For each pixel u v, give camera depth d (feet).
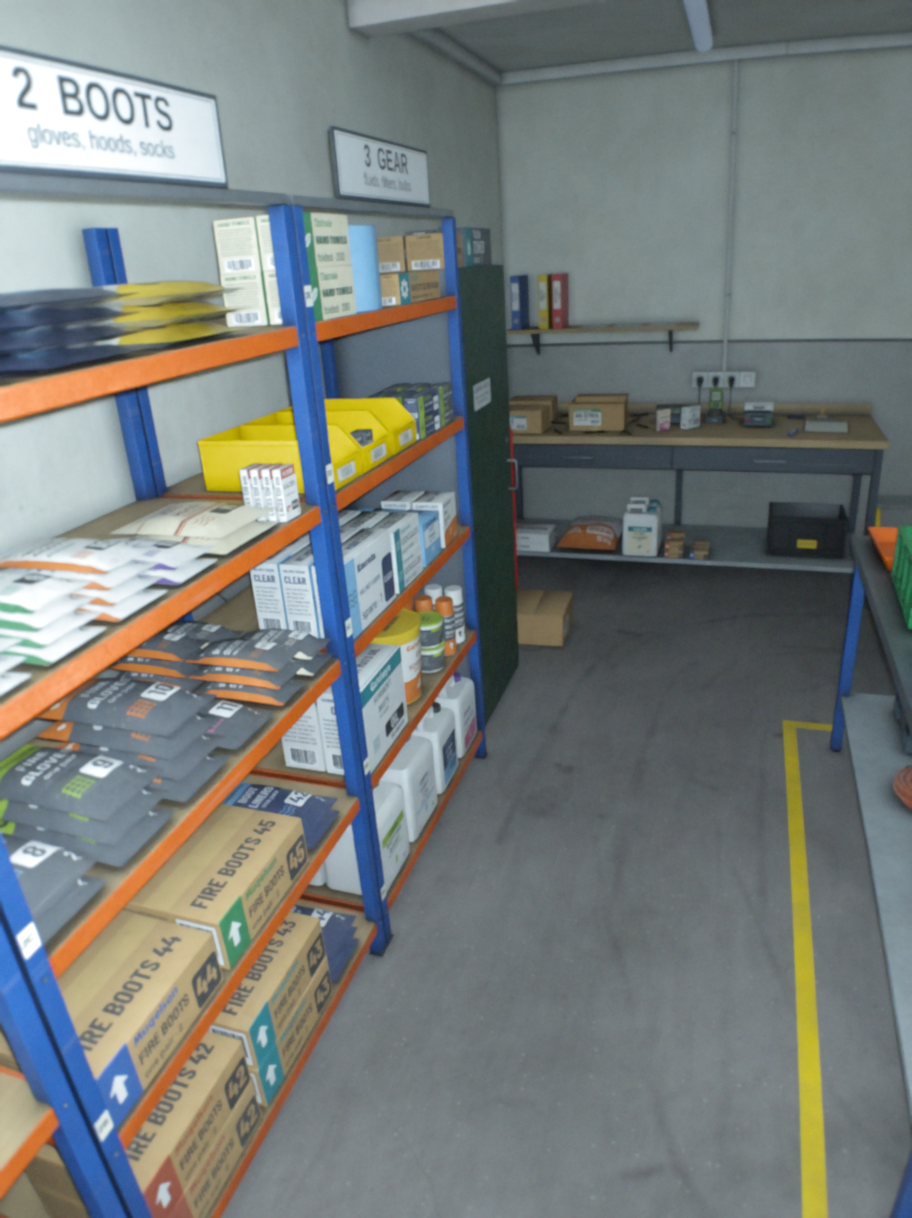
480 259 9.695
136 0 5.988
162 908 5.236
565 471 17.154
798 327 14.714
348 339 9.181
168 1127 4.849
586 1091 6.238
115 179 3.758
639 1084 6.260
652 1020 6.800
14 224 5.169
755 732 10.758
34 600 3.646
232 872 5.528
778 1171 5.536
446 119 12.424
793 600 14.592
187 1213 4.896
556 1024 6.832
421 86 11.396
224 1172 5.289
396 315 6.991
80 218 5.704
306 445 5.767
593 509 17.292
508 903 8.193
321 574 6.157
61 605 3.805
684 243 14.751
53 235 5.487
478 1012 6.997
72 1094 3.926
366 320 6.442
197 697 4.883
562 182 14.970
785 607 14.337
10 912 3.455
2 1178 3.449
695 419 14.562
